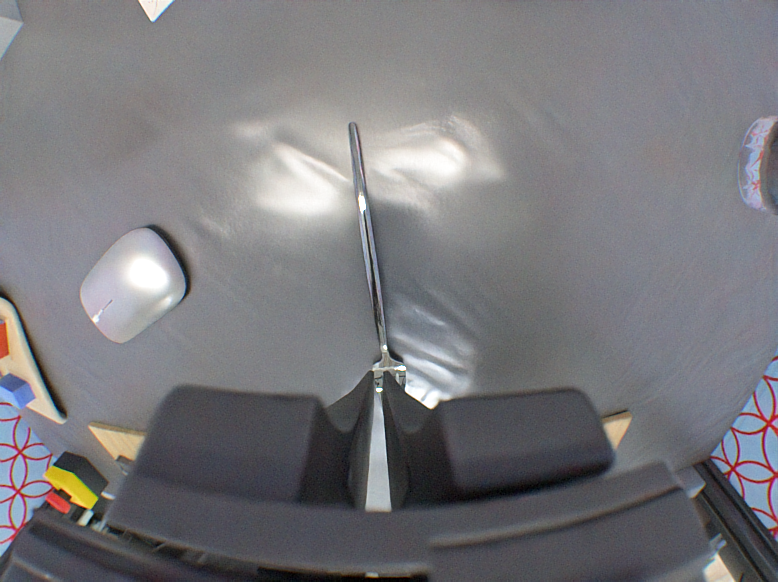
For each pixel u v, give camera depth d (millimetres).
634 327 184
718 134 124
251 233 160
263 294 176
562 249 161
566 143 137
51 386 233
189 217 155
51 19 93
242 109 131
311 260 166
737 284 168
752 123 117
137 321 161
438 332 185
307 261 167
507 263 166
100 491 303
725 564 312
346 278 171
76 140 130
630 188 144
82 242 160
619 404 218
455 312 179
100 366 210
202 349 195
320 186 149
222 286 174
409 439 52
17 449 260
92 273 150
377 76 126
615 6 102
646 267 165
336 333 186
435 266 167
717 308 178
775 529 158
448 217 156
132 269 144
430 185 149
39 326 195
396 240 161
